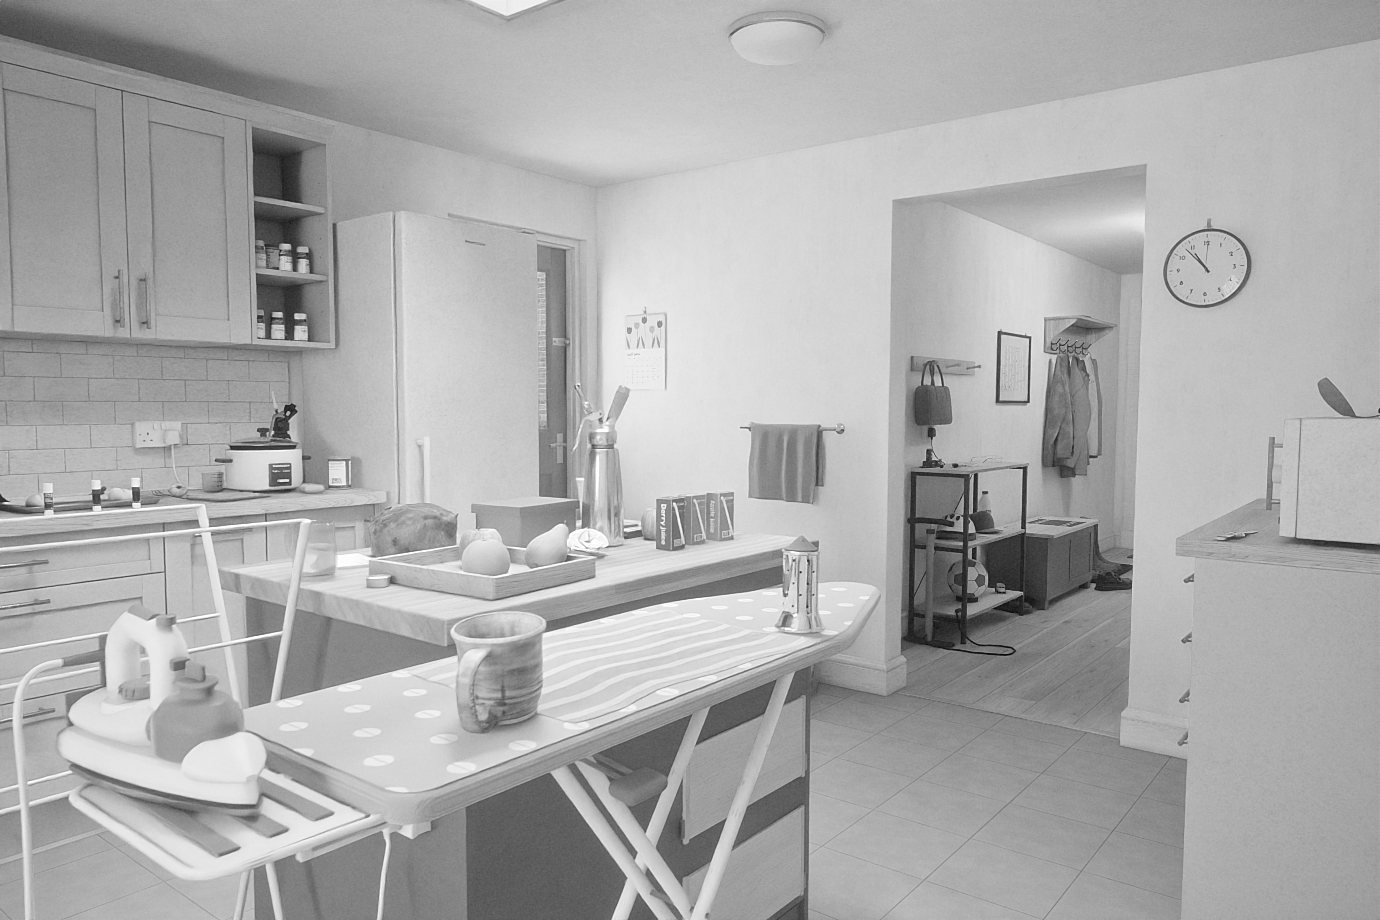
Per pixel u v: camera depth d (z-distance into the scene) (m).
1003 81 3.229
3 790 1.326
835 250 4.013
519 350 3.573
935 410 4.894
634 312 4.723
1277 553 2.017
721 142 3.992
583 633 1.359
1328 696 1.973
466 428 3.396
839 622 1.432
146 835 0.770
